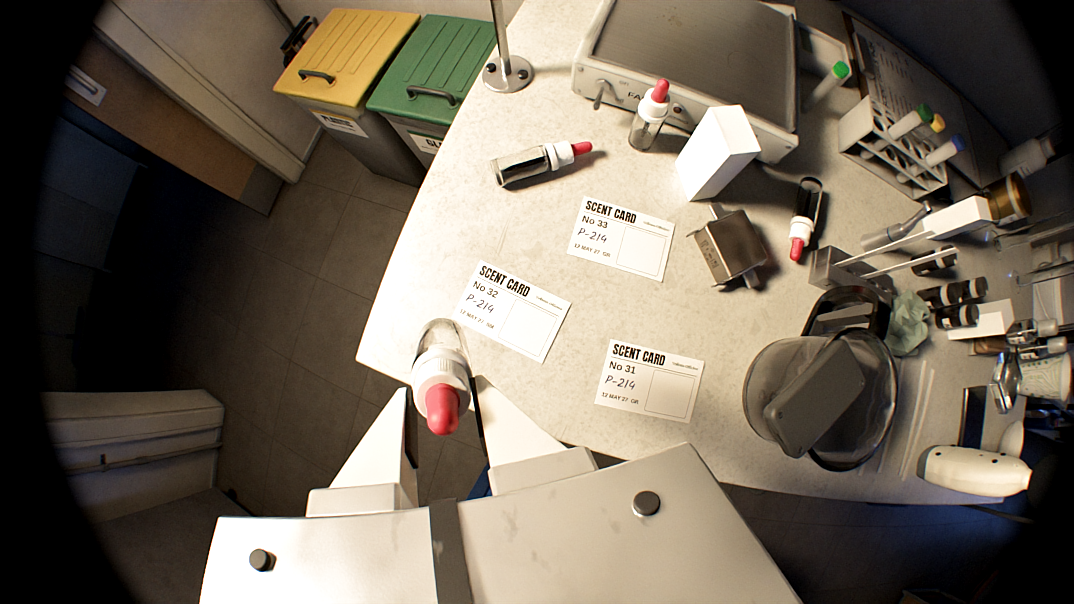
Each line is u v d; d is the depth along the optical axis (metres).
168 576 0.439
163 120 0.621
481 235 0.326
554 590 0.057
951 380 0.307
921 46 0.393
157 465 0.734
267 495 1.065
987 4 0.216
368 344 0.307
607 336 0.313
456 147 0.340
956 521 1.039
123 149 1.201
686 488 0.076
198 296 1.193
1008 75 0.285
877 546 1.049
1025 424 0.917
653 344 0.312
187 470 0.893
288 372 1.157
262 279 1.214
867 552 1.047
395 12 0.754
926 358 0.312
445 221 0.327
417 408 0.126
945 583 0.954
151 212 1.259
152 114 0.573
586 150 0.325
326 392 1.151
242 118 0.882
